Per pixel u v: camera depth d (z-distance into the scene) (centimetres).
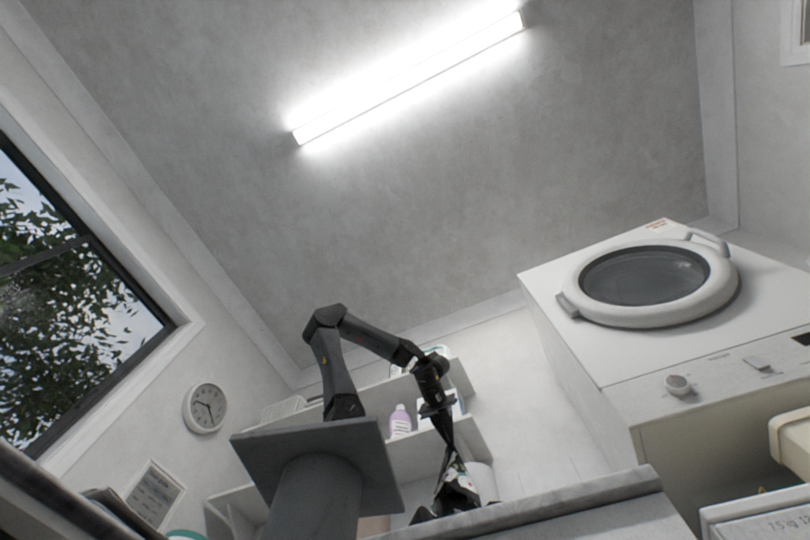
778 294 84.0
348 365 235.3
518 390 159.2
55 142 151.6
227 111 171.0
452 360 159.1
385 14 153.6
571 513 56.6
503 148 178.2
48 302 133.3
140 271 168.2
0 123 139.1
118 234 161.3
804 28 124.2
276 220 195.5
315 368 241.3
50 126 152.3
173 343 166.0
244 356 209.9
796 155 144.3
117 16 154.2
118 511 68.0
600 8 152.4
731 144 170.3
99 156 169.6
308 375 242.5
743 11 141.6
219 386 178.4
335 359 74.2
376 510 58.0
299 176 184.7
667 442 74.1
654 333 89.9
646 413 73.2
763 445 74.4
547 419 140.7
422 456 136.3
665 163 181.3
